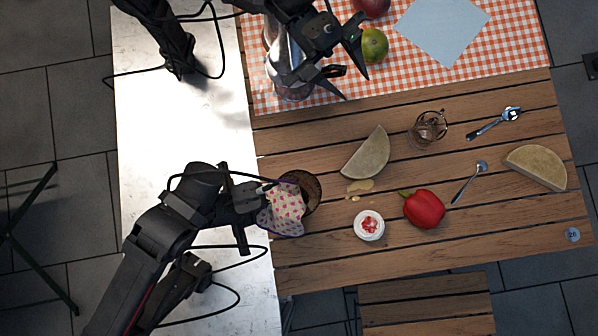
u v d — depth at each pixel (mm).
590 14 1849
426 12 1089
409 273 1000
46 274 1578
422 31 1082
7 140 1839
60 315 1727
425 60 1072
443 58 1070
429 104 1057
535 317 1677
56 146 1829
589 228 1004
